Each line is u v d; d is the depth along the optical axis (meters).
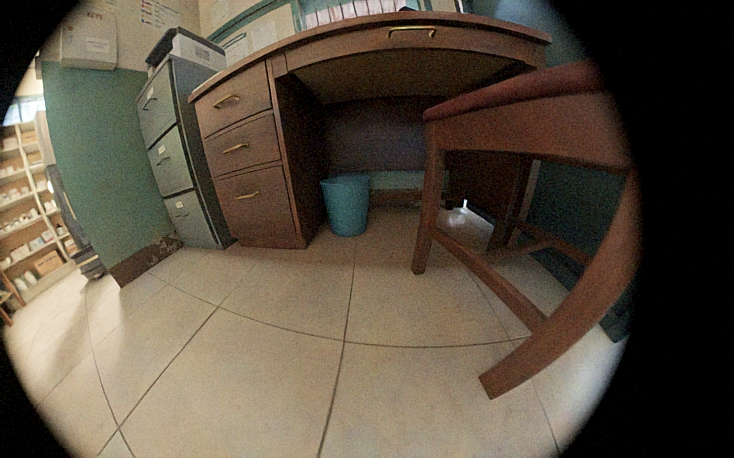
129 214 0.578
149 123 0.506
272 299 0.439
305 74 0.389
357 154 0.894
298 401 0.199
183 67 0.401
